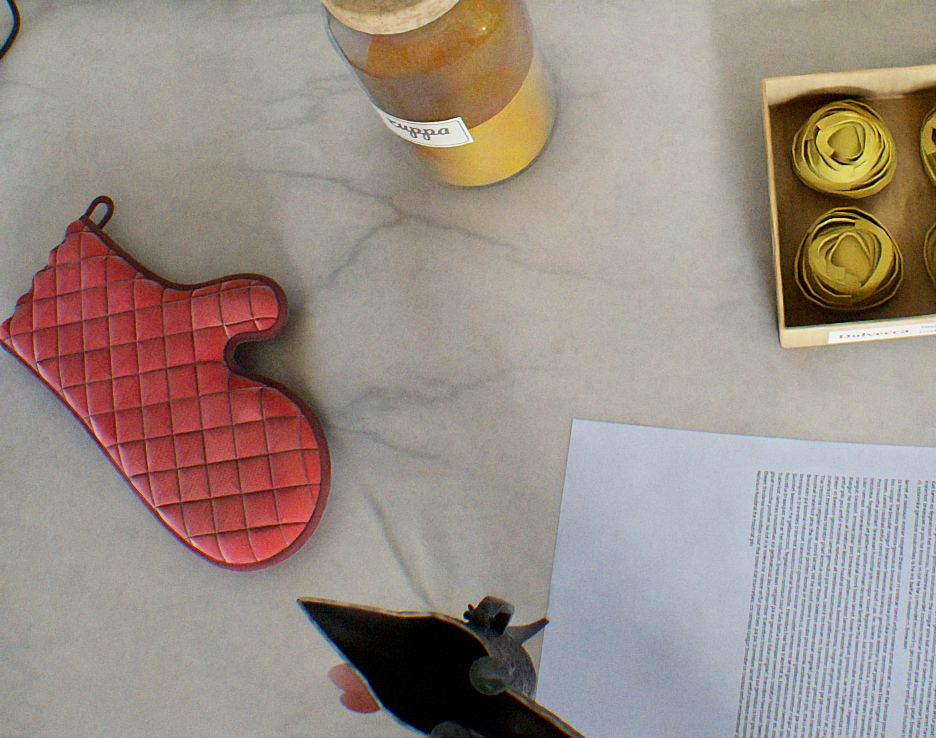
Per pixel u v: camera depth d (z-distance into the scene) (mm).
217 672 617
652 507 660
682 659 613
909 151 753
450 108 655
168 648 625
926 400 678
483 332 720
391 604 638
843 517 647
